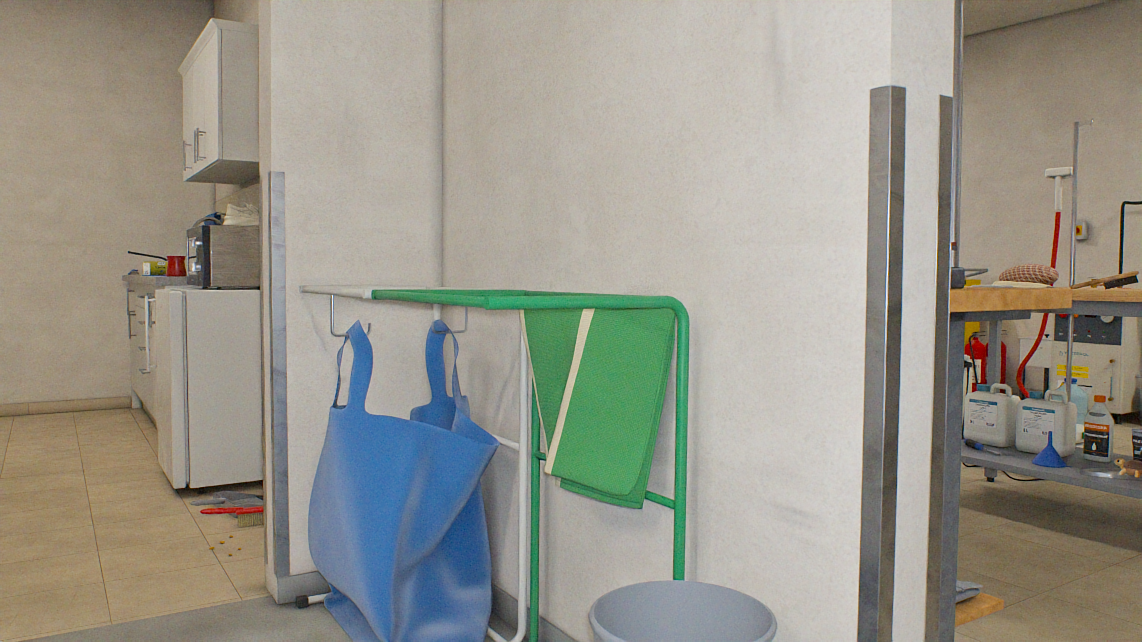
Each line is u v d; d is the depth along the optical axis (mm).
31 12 5262
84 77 5439
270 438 2357
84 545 2809
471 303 1376
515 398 2179
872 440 1238
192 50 4468
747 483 1464
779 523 1402
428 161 2522
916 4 1224
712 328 1533
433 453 2054
